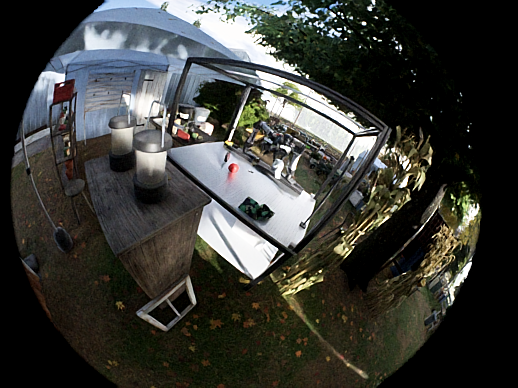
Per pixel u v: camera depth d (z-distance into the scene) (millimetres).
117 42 345
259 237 1546
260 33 2593
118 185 365
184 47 832
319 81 2631
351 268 1968
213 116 5130
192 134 2066
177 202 429
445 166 638
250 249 1593
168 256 489
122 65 1691
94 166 359
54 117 1377
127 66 1810
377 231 1829
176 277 709
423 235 1319
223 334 896
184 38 744
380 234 1691
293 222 1146
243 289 1380
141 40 492
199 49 954
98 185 319
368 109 2253
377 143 469
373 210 809
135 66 1999
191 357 597
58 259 472
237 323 1035
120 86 1999
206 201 485
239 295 1307
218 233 1611
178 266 640
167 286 663
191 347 684
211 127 3157
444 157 613
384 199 731
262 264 1479
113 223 271
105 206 289
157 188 360
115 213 294
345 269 2034
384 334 816
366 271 1698
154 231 320
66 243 622
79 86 1049
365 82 1357
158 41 610
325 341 933
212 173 1272
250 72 1758
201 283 1276
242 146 5058
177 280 735
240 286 1398
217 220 1760
